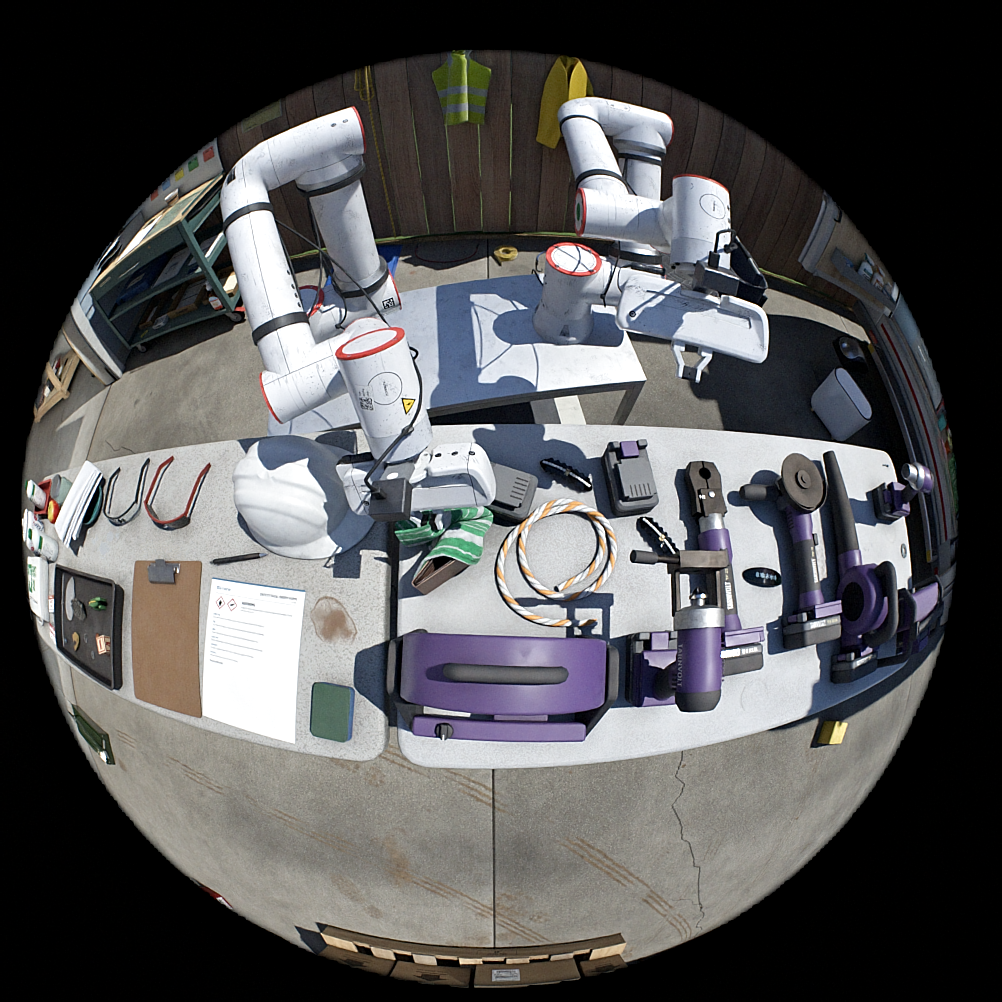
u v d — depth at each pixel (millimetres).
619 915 1040
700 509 715
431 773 1272
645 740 636
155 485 790
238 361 1786
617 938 941
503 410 1374
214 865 1053
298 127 359
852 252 993
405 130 1285
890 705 1196
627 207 456
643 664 599
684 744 629
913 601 495
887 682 1246
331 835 1184
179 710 642
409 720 564
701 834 1149
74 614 665
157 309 1780
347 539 735
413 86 991
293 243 1891
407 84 968
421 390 480
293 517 651
